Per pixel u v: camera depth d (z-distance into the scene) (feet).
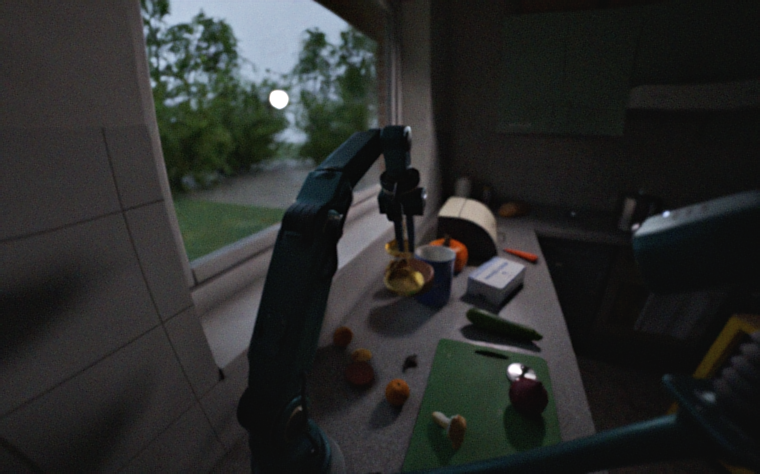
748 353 0.451
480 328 2.344
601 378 4.749
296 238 0.948
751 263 0.370
